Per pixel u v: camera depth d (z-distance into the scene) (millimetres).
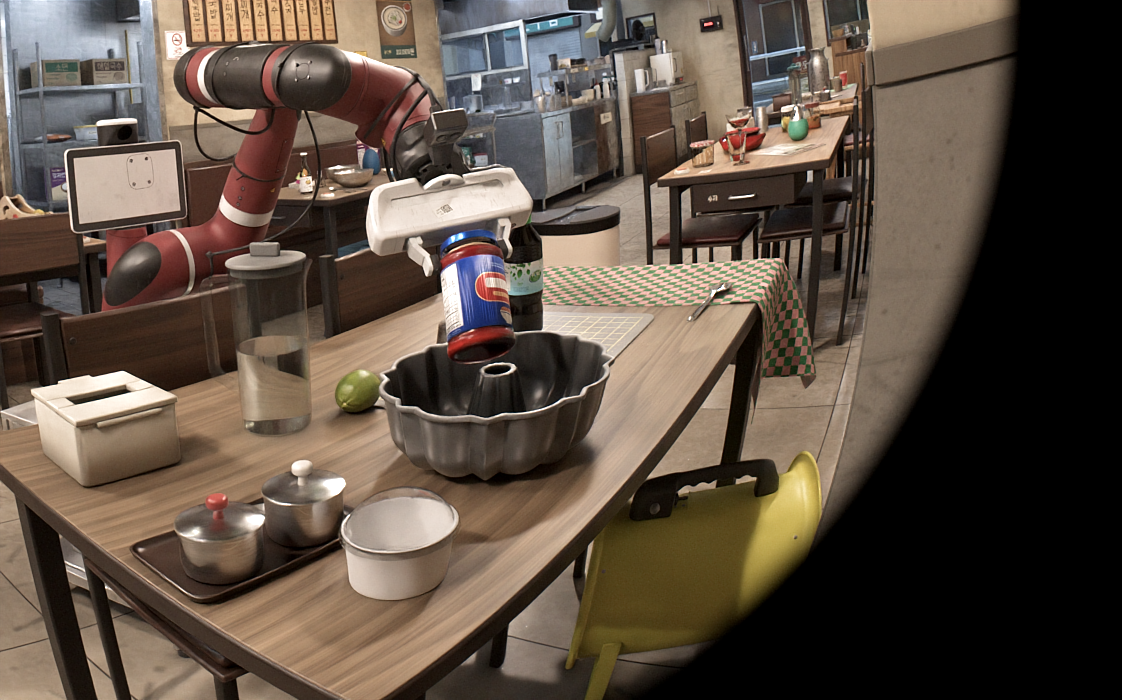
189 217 4078
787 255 2232
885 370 290
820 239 1683
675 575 654
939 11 299
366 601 435
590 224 2861
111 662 886
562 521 481
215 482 705
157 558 538
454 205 819
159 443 756
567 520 480
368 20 5309
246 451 784
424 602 416
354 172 3777
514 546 465
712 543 659
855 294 1886
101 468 713
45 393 802
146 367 1073
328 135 4888
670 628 604
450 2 9922
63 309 4452
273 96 998
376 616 410
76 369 1016
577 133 6767
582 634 669
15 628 1161
